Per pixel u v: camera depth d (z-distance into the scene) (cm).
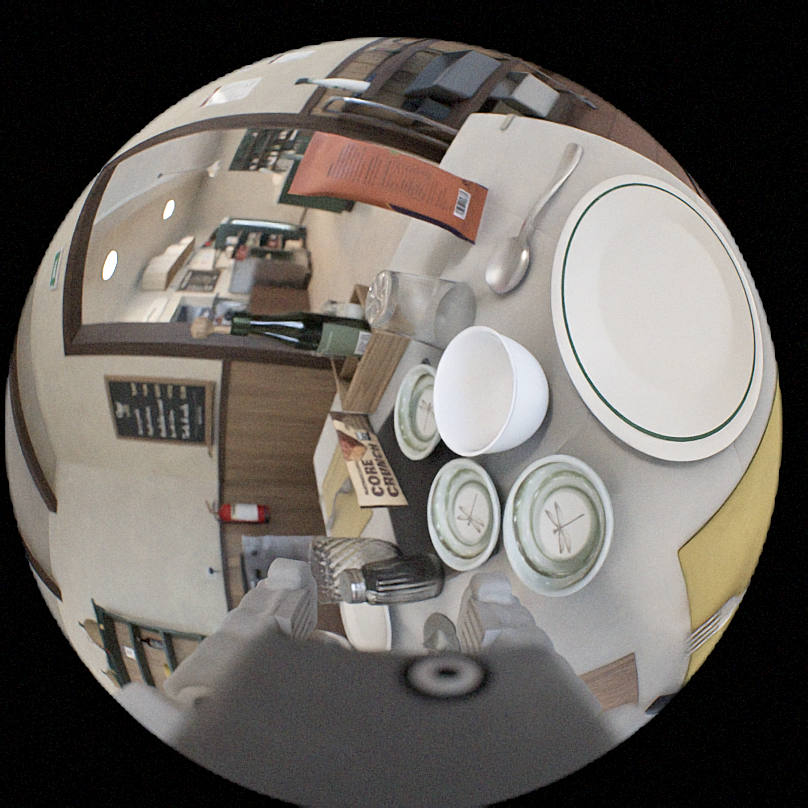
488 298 30.8
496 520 24.9
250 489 274.2
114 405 172.4
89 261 170.1
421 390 38.5
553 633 20.4
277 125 90.2
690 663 5.6
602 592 17.6
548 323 24.3
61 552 125.9
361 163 22.9
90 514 175.8
